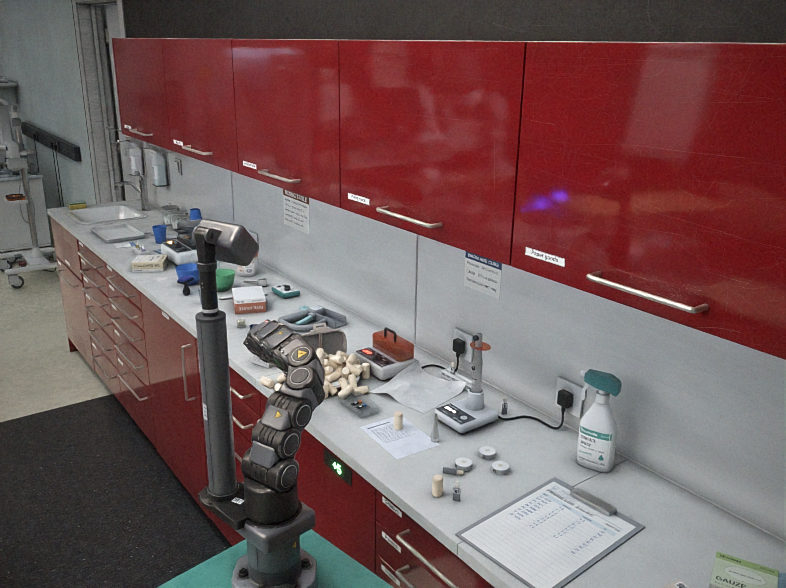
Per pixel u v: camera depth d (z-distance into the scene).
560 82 1.274
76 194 5.883
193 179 3.695
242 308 2.601
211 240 1.213
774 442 1.423
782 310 1.029
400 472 1.655
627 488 1.609
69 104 5.527
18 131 5.498
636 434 1.695
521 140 1.374
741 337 1.086
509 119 1.389
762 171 1.016
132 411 3.437
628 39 1.530
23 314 5.053
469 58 1.447
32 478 3.169
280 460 1.291
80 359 4.357
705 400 1.530
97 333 3.742
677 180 1.125
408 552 1.602
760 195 1.024
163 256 3.137
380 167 1.765
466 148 1.502
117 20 4.969
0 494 3.054
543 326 1.875
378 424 1.862
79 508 2.971
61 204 6.420
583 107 1.244
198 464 2.742
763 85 0.993
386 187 1.760
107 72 5.082
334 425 1.854
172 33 3.584
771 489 1.446
